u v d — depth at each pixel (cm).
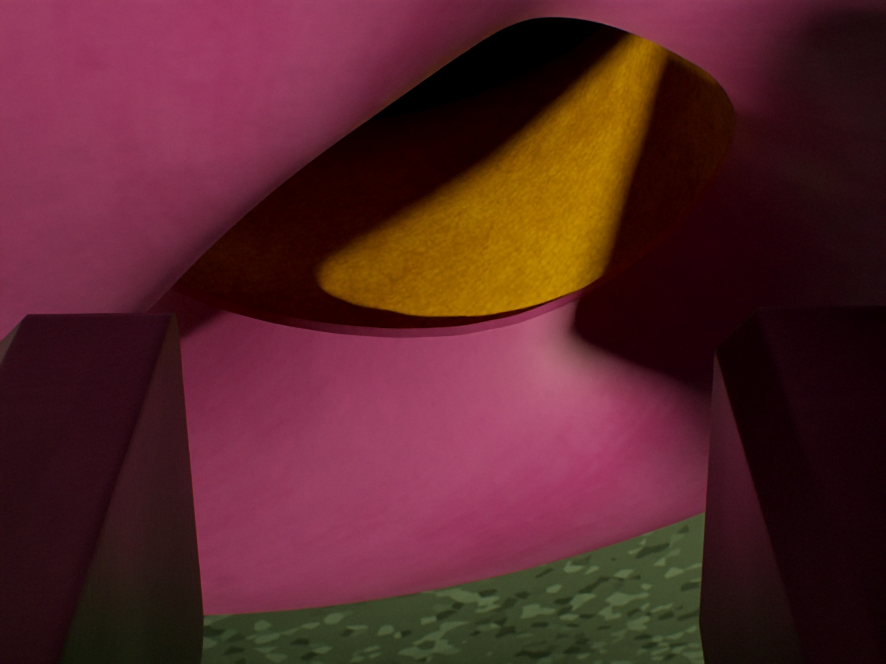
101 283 11.5
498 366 14.3
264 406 14.0
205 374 13.7
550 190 14.7
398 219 14.8
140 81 10.2
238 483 14.2
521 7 10.8
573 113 14.9
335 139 11.3
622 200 14.3
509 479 14.6
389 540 14.9
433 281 14.6
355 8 10.0
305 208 14.7
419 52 10.6
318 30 10.1
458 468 14.6
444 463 14.5
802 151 12.7
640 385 14.2
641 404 14.3
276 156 11.0
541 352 14.3
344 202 14.8
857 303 13.5
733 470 9.3
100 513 8.0
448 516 14.8
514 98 15.5
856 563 7.6
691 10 11.1
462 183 15.0
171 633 9.8
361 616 24.7
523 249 14.6
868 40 11.1
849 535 7.8
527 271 14.6
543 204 14.7
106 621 8.0
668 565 25.3
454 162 15.2
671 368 14.1
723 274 13.7
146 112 10.4
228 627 24.2
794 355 9.3
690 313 13.9
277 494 14.4
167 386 9.7
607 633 26.7
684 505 15.2
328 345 14.1
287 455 14.2
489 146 15.2
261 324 13.9
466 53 16.4
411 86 11.0
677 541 24.8
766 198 13.3
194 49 10.1
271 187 11.5
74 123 10.4
